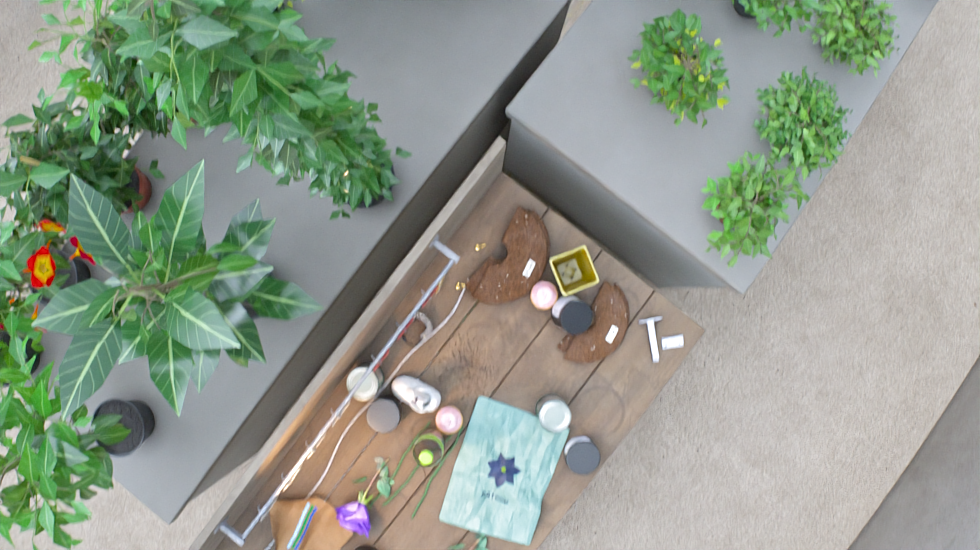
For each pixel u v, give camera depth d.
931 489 2.348
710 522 2.563
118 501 2.562
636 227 1.969
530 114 1.727
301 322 1.777
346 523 1.688
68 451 1.227
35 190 1.389
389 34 1.791
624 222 2.018
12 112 2.591
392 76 1.789
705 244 1.722
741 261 1.721
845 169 2.589
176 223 1.149
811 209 2.586
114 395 1.773
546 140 1.730
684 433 2.569
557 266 1.776
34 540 2.558
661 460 2.567
